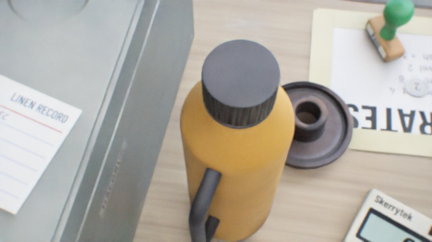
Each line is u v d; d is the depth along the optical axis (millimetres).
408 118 624
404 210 557
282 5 689
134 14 413
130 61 415
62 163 365
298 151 597
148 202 588
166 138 617
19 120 376
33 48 400
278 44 666
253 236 573
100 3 416
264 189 440
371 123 622
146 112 496
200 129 381
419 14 682
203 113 375
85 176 365
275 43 667
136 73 434
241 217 490
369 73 648
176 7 528
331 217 580
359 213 559
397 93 637
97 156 384
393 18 600
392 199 562
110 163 416
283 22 679
